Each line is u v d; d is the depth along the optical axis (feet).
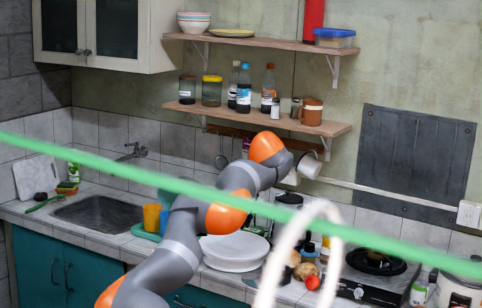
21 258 9.760
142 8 8.029
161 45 8.425
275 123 7.701
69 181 10.678
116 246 8.369
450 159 7.228
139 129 9.815
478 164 7.067
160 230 8.472
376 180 7.870
